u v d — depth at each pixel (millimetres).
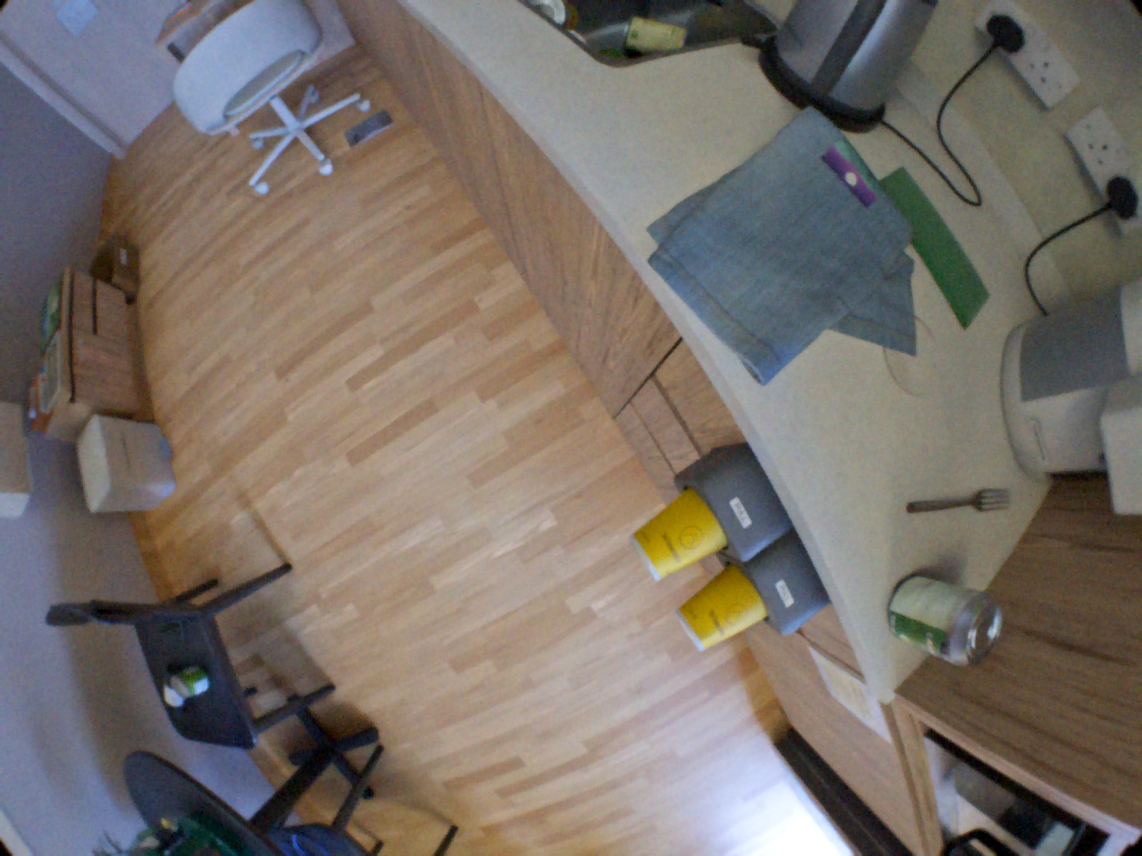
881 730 371
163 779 403
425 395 1237
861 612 324
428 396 1237
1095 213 186
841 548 331
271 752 1089
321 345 1255
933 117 375
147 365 1255
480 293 1270
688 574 1182
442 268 1280
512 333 1256
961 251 361
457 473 1213
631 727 1129
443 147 1043
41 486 668
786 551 385
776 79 372
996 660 231
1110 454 158
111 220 1341
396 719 1127
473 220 1298
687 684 1145
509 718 1133
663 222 359
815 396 346
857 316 350
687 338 373
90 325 926
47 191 752
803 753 948
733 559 425
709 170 369
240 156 1359
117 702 609
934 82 332
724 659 1152
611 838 1072
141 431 1102
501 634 1164
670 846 1062
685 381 478
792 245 351
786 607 378
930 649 250
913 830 336
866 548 331
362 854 671
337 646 1153
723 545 422
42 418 697
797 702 796
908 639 282
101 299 1012
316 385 1241
